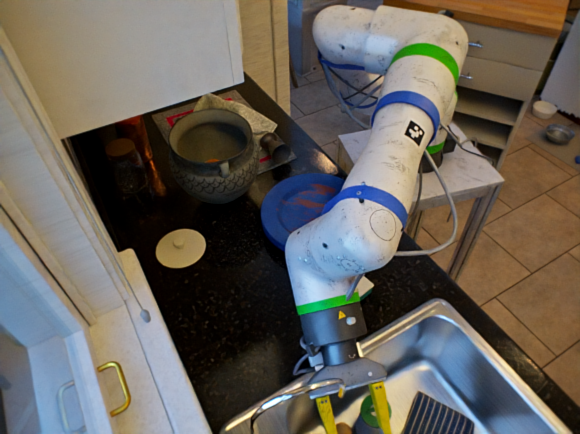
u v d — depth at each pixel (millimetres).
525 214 2349
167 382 630
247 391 825
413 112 682
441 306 940
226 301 957
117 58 582
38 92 559
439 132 1215
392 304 947
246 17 1501
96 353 658
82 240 593
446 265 2129
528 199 2424
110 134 1364
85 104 599
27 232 528
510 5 1943
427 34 760
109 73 590
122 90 614
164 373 639
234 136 1151
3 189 479
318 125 2904
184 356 873
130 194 1184
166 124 1390
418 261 1024
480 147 2519
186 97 673
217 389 828
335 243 591
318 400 664
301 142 1327
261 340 894
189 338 899
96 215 657
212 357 871
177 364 648
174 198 1172
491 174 1302
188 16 596
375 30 799
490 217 2337
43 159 498
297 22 3054
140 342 677
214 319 928
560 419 785
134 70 605
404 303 949
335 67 933
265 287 980
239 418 789
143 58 600
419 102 685
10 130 455
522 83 2004
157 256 1039
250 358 869
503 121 2193
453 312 928
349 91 1110
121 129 1170
